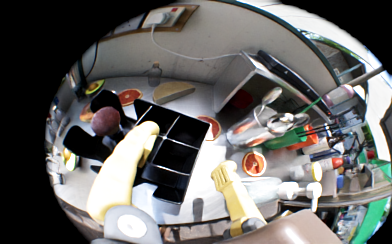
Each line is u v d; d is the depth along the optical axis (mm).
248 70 174
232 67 238
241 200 74
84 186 79
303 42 128
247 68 177
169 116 161
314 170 285
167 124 185
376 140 1270
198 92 321
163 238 493
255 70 159
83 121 111
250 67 171
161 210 163
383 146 813
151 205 158
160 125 191
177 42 150
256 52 218
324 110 332
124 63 149
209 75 323
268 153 359
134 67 190
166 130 207
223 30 127
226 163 121
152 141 68
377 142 1211
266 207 1228
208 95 335
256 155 324
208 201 217
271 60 163
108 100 119
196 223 803
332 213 1197
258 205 268
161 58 198
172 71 271
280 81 186
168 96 238
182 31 109
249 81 367
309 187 109
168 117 164
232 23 97
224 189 97
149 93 239
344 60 571
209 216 202
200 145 153
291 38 127
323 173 972
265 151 356
